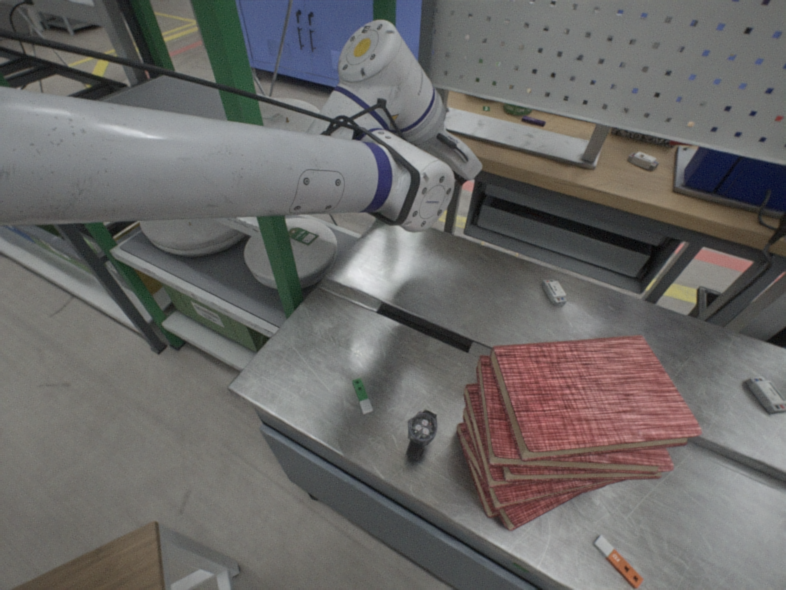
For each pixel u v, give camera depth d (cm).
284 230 70.6
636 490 58.4
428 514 67.3
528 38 76.0
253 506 123.7
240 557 114.8
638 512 56.4
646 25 66.6
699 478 59.6
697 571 51.9
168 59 115.0
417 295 83.3
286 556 115.1
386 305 82.6
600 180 88.3
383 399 67.5
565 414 42.8
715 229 80.0
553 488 49.6
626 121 77.3
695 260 200.8
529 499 51.2
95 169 25.5
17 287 183.2
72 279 168.2
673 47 66.8
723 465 63.0
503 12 75.2
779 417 66.2
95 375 153.4
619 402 43.8
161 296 162.5
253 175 33.7
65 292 181.5
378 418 65.3
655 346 75.4
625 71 72.1
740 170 78.1
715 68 66.0
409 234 96.4
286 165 35.9
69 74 123.3
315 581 111.3
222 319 134.2
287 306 84.9
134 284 132.3
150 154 27.7
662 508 56.8
